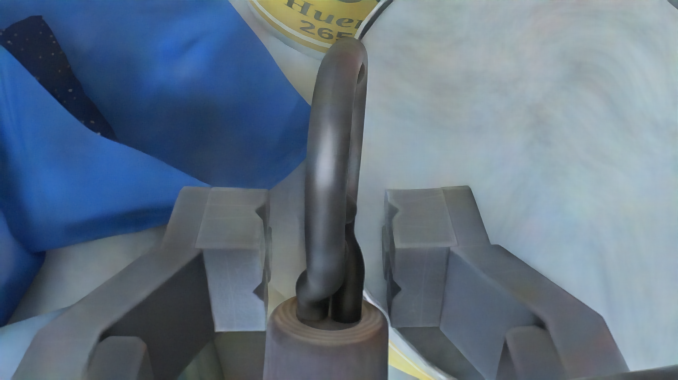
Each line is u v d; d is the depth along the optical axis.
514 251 0.160
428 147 0.171
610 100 0.190
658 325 0.156
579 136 0.181
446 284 0.087
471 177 0.169
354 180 0.102
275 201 0.295
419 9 0.193
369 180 0.163
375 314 0.089
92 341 0.062
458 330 0.087
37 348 0.060
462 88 0.182
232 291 0.084
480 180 0.169
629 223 0.170
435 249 0.086
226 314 0.085
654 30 0.207
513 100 0.183
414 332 0.145
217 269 0.082
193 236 0.082
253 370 0.253
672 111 0.192
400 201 0.095
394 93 0.177
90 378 0.057
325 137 0.067
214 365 0.221
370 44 0.184
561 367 0.064
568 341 0.068
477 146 0.174
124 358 0.060
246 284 0.084
